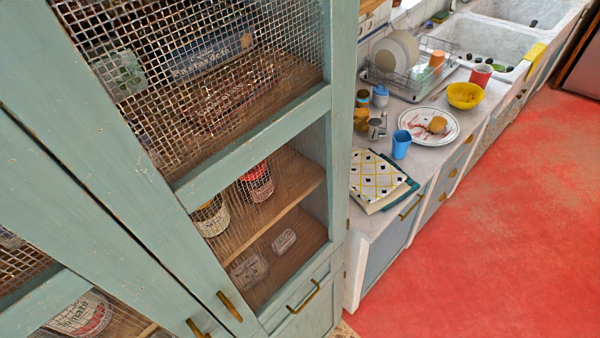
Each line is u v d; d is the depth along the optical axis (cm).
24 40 20.6
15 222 25.9
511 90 148.6
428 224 200.4
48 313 32.7
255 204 69.7
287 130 46.1
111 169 29.5
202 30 53.3
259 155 44.4
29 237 27.3
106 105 26.3
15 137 22.9
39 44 21.2
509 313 163.5
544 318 160.6
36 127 23.5
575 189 207.5
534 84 230.6
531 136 240.6
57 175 26.3
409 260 186.3
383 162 113.8
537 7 196.8
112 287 37.1
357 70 158.1
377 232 101.1
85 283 34.2
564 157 225.1
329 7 39.7
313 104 47.4
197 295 51.3
